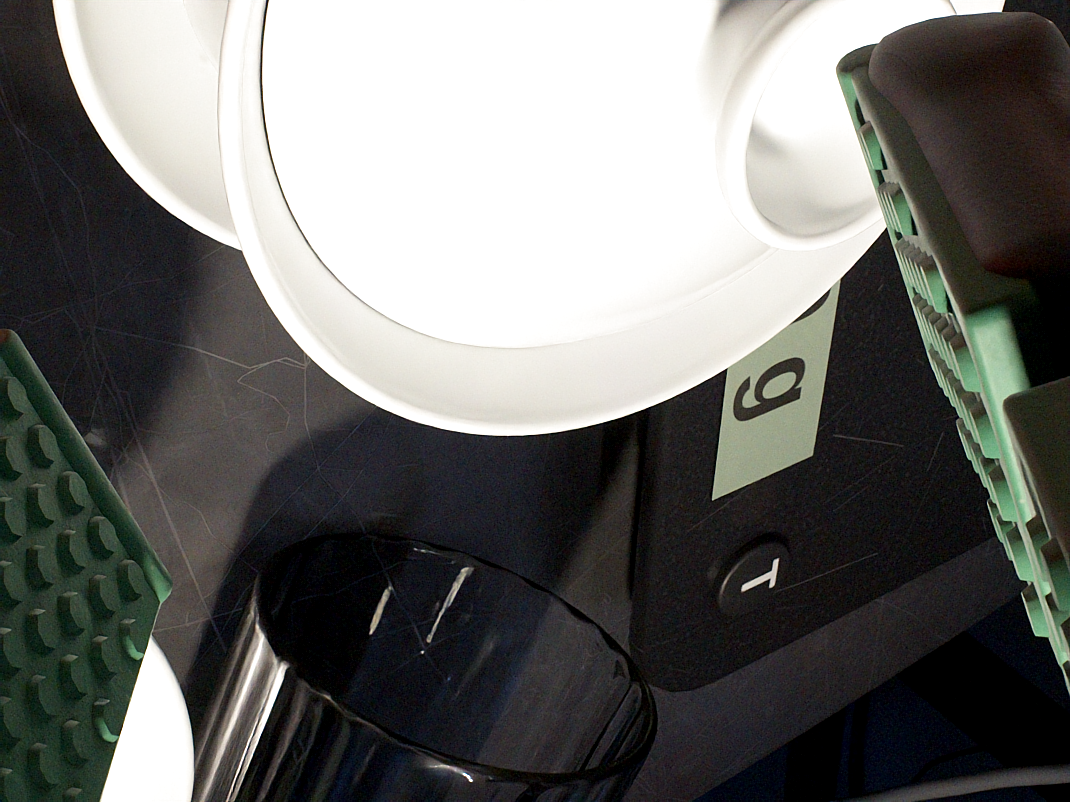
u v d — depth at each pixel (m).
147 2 0.198
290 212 0.172
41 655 0.107
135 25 0.197
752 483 0.321
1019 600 0.795
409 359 0.188
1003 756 0.726
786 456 0.322
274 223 0.167
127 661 0.118
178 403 0.256
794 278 0.216
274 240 0.166
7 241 0.224
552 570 0.330
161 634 0.279
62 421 0.118
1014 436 0.069
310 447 0.276
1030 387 0.079
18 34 0.209
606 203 0.171
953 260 0.081
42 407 0.116
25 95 0.214
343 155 0.164
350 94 0.159
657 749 0.389
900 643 0.430
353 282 0.179
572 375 0.204
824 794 1.020
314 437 0.276
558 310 0.184
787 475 0.326
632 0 0.157
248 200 0.158
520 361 0.201
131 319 0.243
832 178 0.173
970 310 0.077
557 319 0.187
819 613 0.361
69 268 0.232
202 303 0.249
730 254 0.188
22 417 0.114
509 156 0.163
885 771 0.969
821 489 0.336
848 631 0.411
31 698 0.104
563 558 0.330
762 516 0.329
